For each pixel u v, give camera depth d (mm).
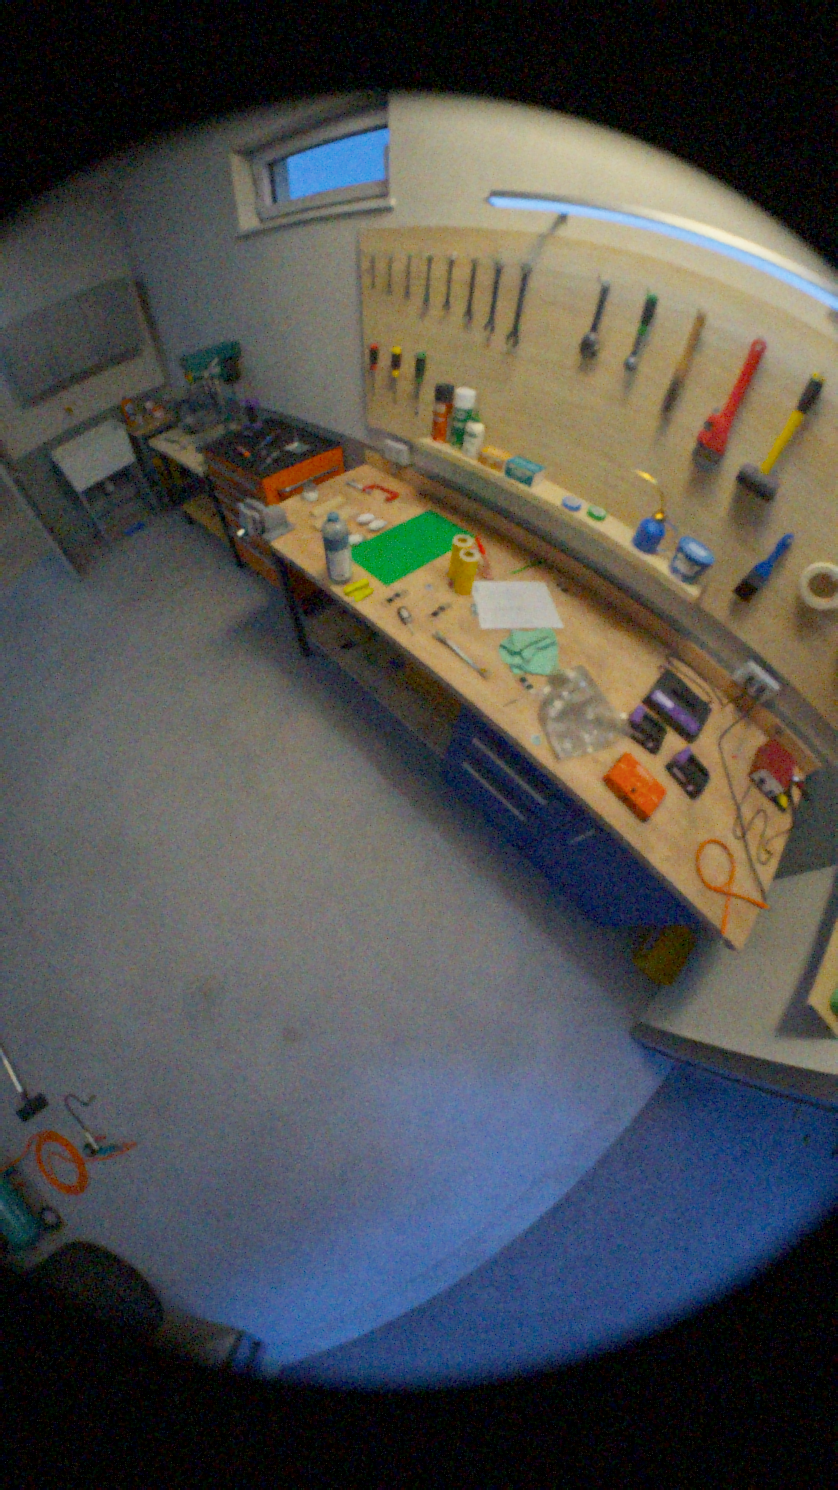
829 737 793
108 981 1426
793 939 915
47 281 1142
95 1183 951
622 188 293
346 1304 753
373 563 1263
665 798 892
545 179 362
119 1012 1367
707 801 884
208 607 2412
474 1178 1082
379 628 1149
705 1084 1165
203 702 2081
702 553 783
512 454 1064
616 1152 1077
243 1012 1409
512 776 1167
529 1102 1228
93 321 1490
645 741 936
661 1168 1001
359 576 1237
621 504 920
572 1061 1296
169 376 2268
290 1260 874
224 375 1625
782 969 871
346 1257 896
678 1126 1090
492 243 570
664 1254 740
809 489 508
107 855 1693
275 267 1010
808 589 629
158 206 888
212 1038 1351
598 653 1097
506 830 1570
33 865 1647
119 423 2213
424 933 1566
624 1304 607
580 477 957
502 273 630
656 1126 1109
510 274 621
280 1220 978
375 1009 1428
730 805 876
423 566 1258
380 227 687
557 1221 943
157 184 742
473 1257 883
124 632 2345
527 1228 941
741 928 732
